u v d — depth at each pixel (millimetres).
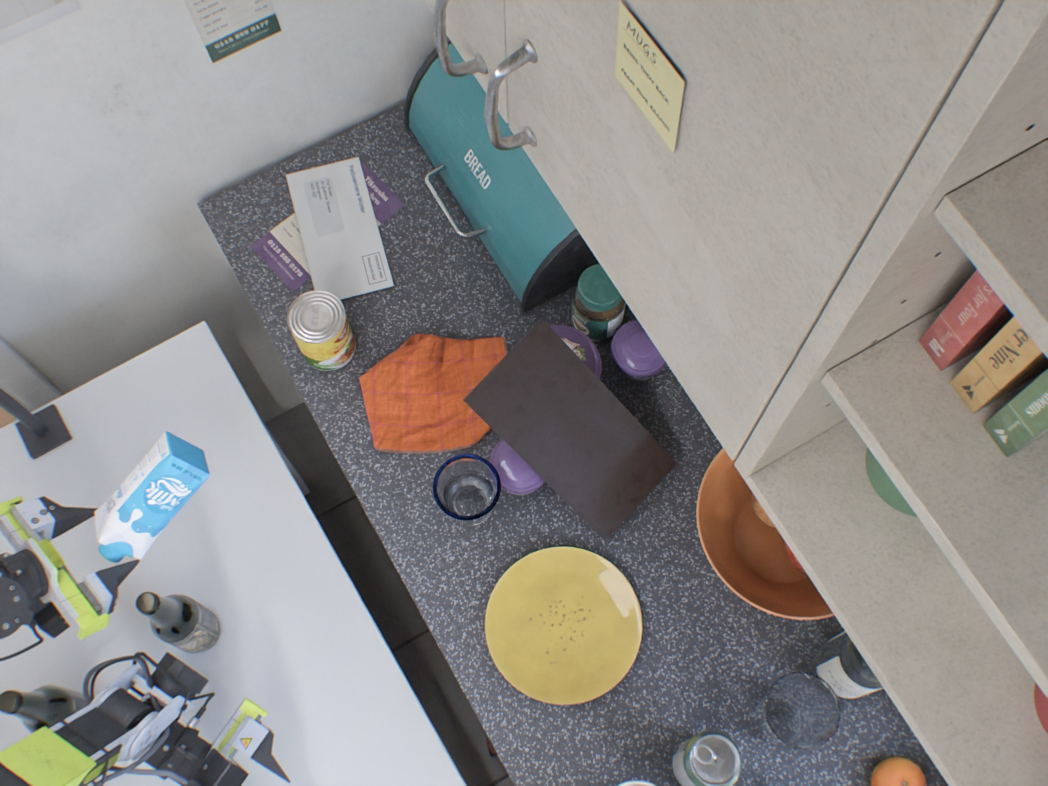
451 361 1590
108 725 1246
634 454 1492
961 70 482
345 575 1570
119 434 1639
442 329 1618
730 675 1454
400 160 1713
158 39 1399
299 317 1515
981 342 754
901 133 536
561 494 1468
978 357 720
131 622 1546
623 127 850
